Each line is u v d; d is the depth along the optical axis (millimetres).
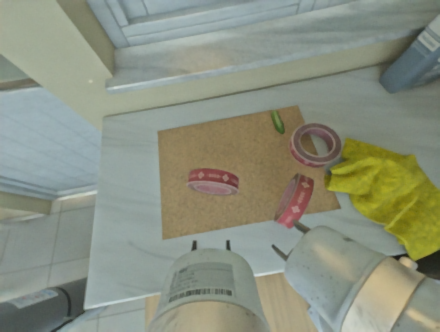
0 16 291
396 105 454
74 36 328
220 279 125
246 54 406
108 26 403
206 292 116
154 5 403
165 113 499
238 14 421
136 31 419
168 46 434
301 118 458
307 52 399
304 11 441
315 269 163
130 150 463
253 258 354
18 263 1211
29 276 1178
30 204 1203
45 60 357
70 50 347
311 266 166
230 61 402
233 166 424
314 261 166
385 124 438
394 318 117
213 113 487
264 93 499
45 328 708
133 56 430
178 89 467
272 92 498
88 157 957
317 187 393
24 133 724
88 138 811
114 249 379
